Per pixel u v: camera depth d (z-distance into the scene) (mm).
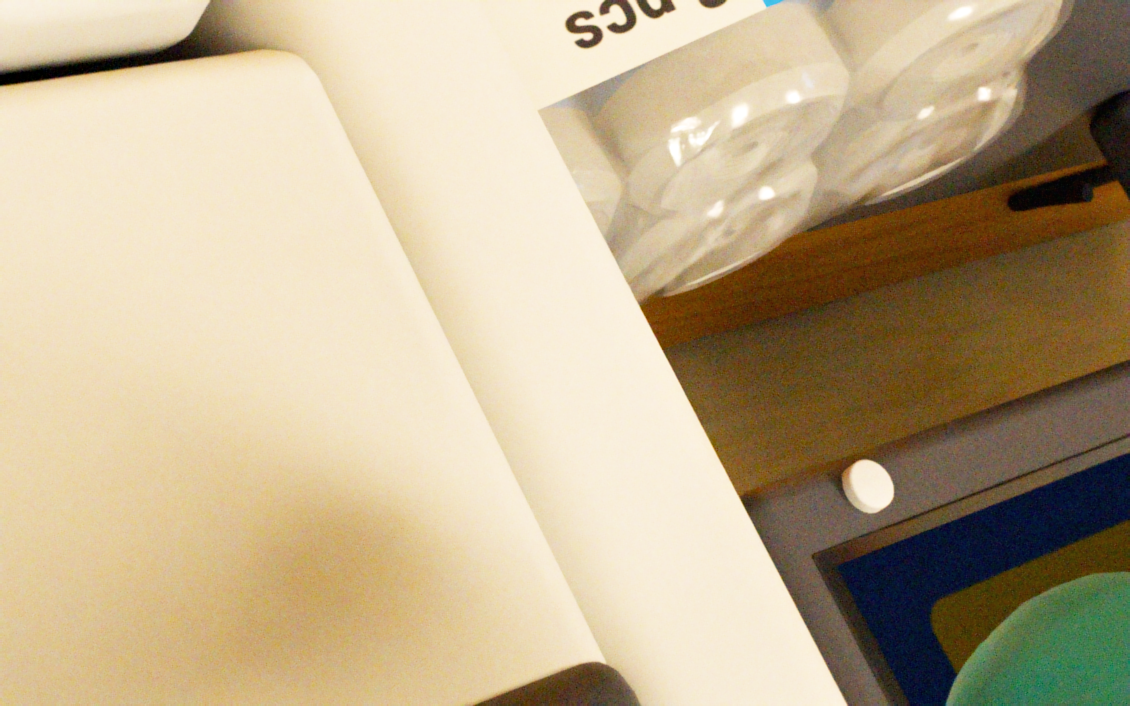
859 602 428
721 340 741
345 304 197
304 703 176
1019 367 808
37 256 184
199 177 196
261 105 203
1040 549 460
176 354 186
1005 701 156
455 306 205
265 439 186
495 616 189
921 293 801
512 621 190
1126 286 862
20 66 202
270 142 202
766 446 728
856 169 355
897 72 317
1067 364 822
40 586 170
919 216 716
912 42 313
